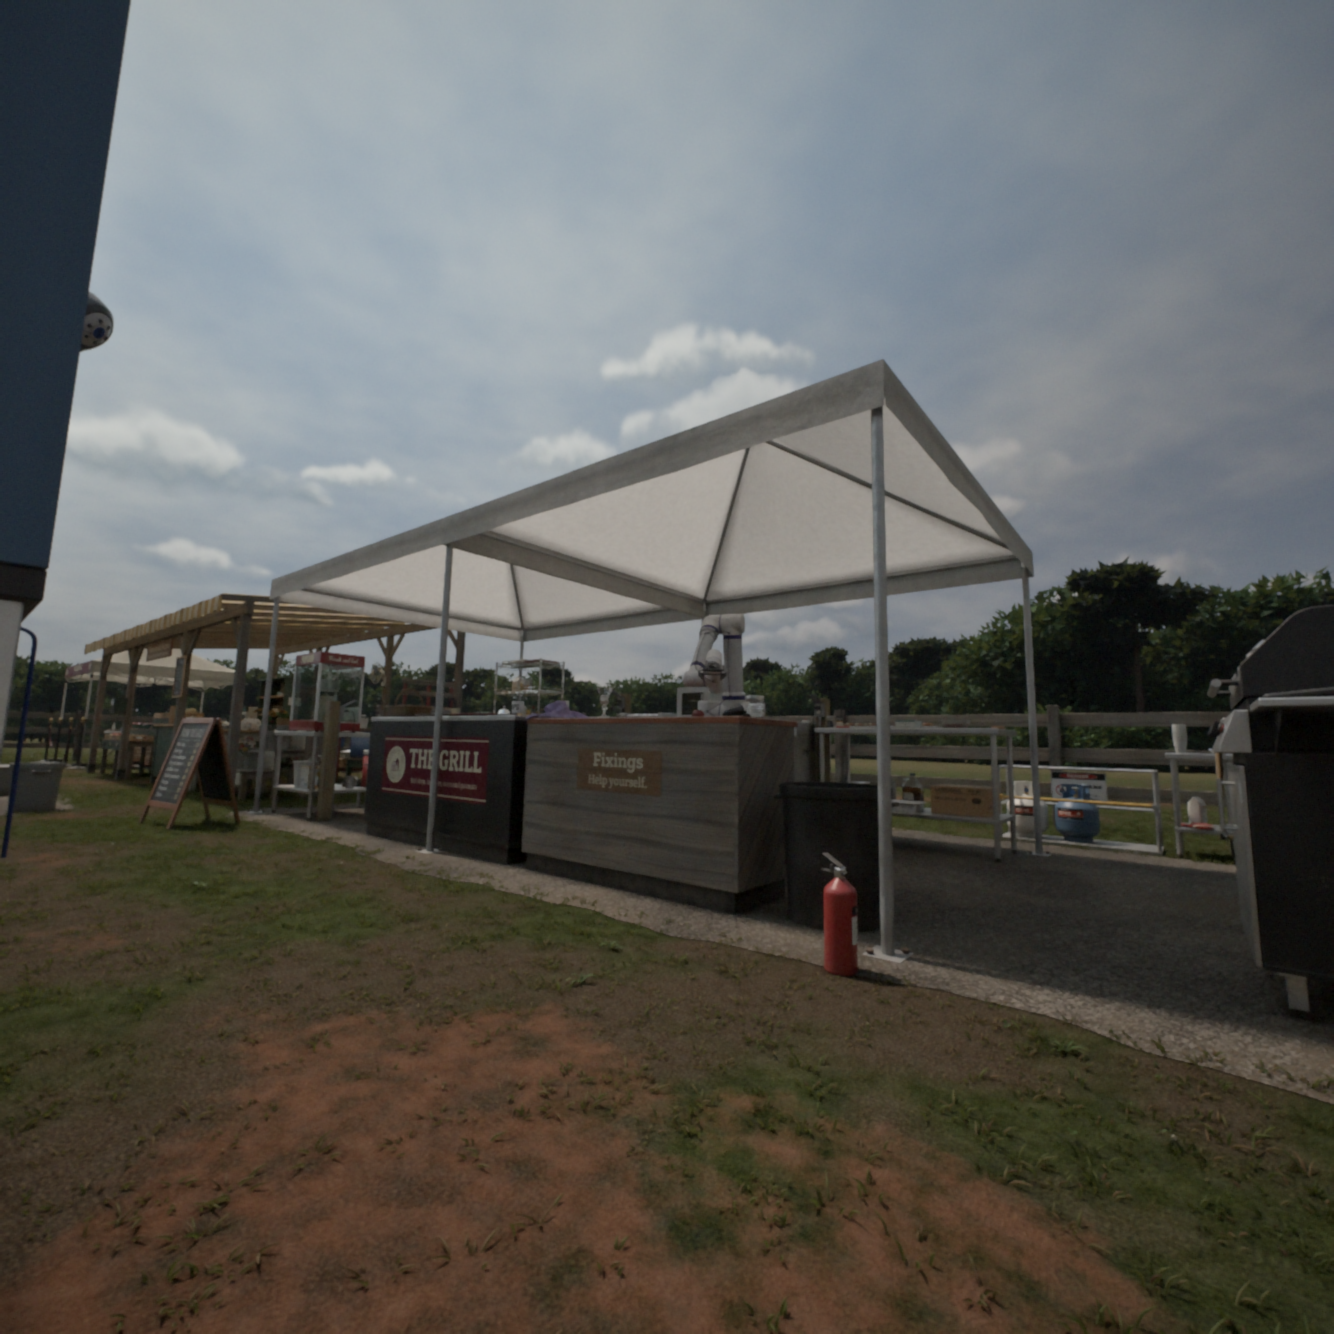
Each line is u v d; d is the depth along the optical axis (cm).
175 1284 87.9
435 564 701.2
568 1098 135.8
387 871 358.3
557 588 757.7
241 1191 106.1
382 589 710.1
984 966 223.6
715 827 294.0
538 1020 173.3
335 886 319.0
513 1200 105.4
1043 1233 100.8
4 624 51.3
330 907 282.5
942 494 411.5
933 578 545.9
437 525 456.1
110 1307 84.2
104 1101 130.9
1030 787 560.1
